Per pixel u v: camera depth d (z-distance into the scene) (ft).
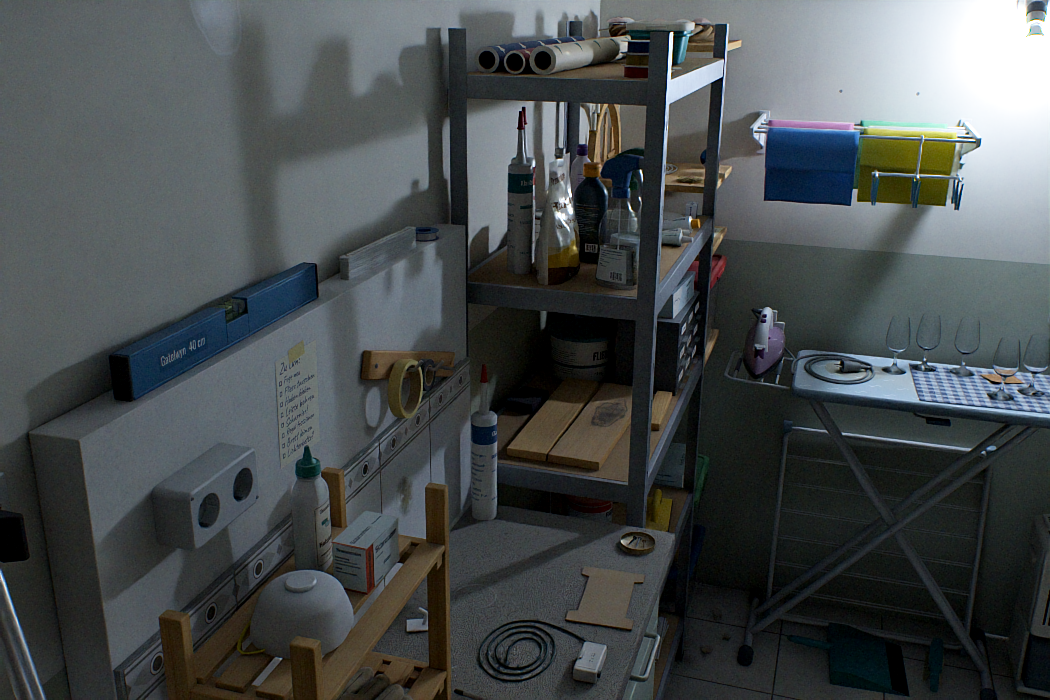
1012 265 9.126
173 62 3.678
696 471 9.249
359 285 4.868
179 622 3.404
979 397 8.605
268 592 3.730
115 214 3.471
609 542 6.243
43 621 3.353
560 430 7.148
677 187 8.559
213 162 3.977
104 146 3.384
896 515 10.176
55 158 3.180
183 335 3.668
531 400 7.608
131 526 3.418
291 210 4.581
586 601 5.604
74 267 3.312
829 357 9.477
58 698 3.462
